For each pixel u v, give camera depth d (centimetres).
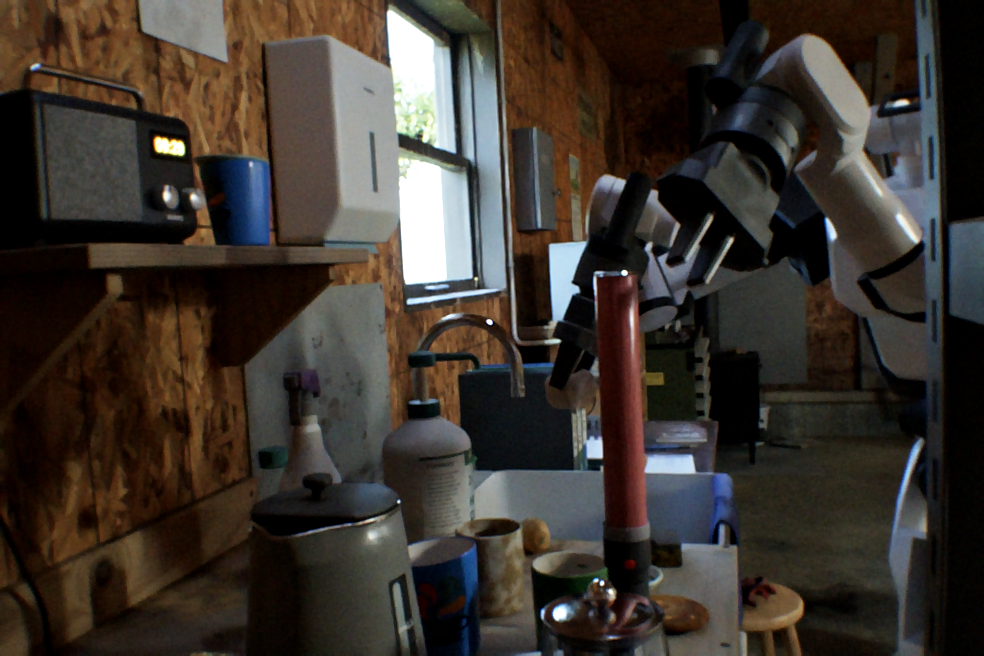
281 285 132.9
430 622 89.6
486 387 203.6
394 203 172.7
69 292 85.8
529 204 322.7
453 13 275.5
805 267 138.4
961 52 42.1
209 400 134.0
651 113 648.6
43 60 102.1
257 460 145.9
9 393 88.9
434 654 90.3
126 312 116.3
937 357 41.6
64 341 86.7
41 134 83.3
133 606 112.6
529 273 344.0
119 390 114.6
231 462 139.3
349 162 153.0
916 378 122.0
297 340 160.0
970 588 44.5
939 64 39.3
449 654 90.2
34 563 99.3
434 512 121.5
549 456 201.4
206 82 135.3
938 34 42.3
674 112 644.5
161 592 117.3
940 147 39.6
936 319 41.6
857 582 349.8
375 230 169.3
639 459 81.6
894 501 458.1
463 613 90.2
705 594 107.0
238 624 105.2
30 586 92.2
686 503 183.8
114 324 114.0
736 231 79.8
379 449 195.0
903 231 89.1
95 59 111.1
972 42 41.9
